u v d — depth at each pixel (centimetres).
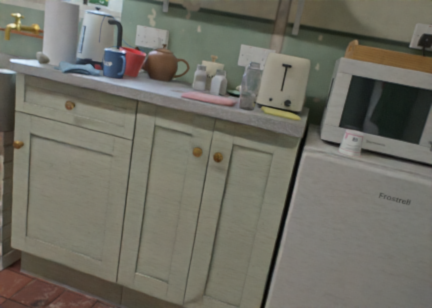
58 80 135.2
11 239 161.3
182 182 135.5
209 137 128.3
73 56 151.8
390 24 152.9
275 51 166.7
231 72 173.7
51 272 168.0
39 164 150.0
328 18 158.3
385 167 112.6
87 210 148.8
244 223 132.7
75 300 161.1
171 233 141.2
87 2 197.9
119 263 149.4
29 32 196.3
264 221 129.8
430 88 113.9
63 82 134.9
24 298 156.7
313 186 113.0
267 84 133.6
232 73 173.7
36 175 151.5
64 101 140.8
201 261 139.6
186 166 133.7
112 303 162.6
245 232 133.4
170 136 132.8
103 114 137.8
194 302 144.3
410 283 111.8
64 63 138.0
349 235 113.4
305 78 132.0
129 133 135.8
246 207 131.2
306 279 120.1
